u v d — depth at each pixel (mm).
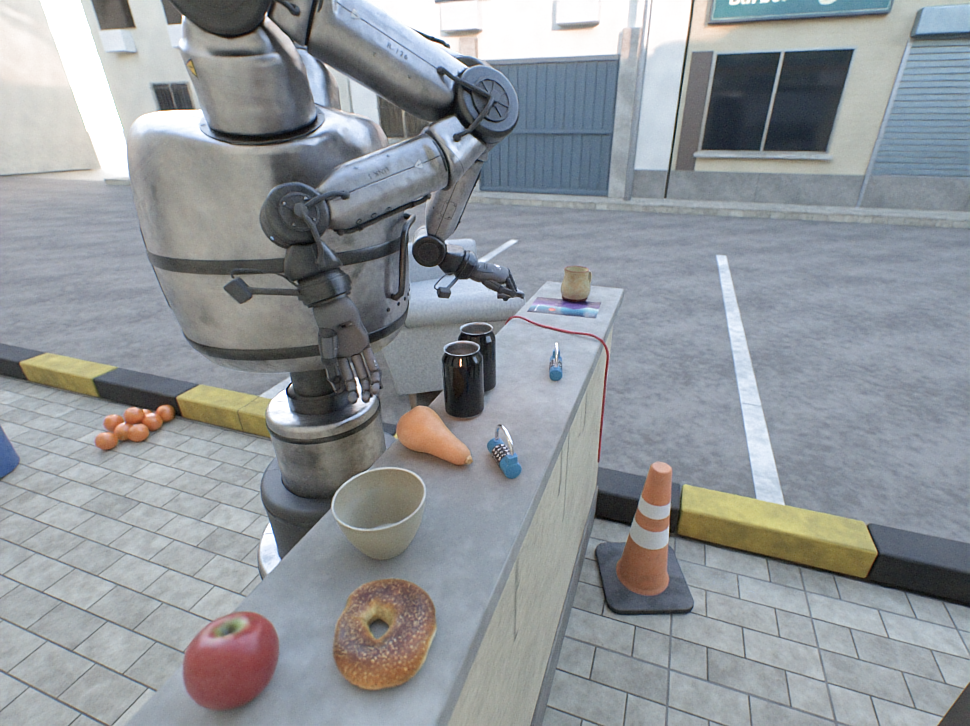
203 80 552
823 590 1536
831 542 1556
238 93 557
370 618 456
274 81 565
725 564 1627
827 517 1651
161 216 639
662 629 1417
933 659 1338
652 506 1389
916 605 1488
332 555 539
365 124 706
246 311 687
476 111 630
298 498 947
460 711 520
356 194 570
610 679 1289
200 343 739
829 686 1273
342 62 582
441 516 593
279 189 521
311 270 550
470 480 653
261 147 590
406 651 412
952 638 1392
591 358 995
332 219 561
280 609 479
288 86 580
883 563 1524
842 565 1575
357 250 705
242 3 510
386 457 698
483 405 797
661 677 1294
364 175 573
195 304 690
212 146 588
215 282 665
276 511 931
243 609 479
